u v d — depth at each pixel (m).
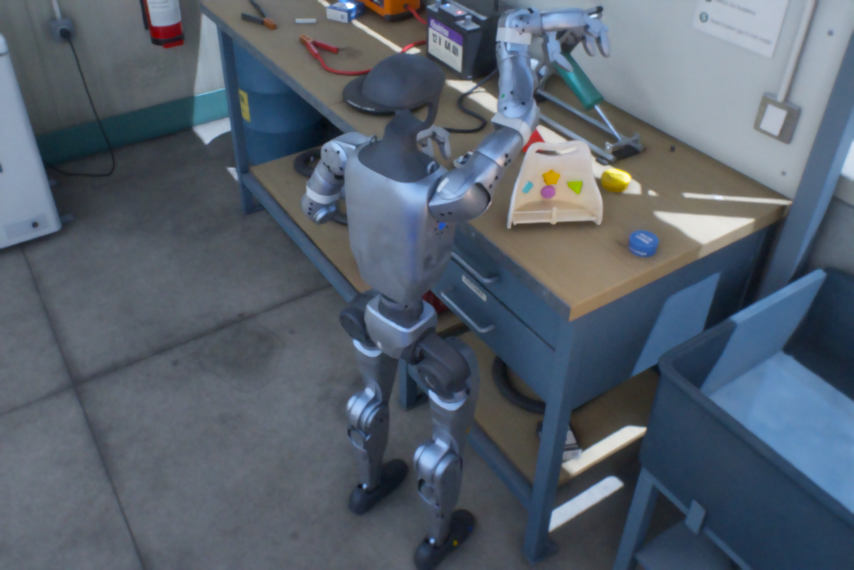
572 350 1.549
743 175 1.783
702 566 1.713
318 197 1.595
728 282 1.780
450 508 1.874
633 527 1.701
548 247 1.575
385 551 2.008
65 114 3.532
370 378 1.860
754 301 1.909
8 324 2.729
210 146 3.724
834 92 1.495
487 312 1.789
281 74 2.299
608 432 2.039
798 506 1.266
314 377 2.503
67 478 2.204
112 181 3.483
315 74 2.260
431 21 2.266
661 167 1.817
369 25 2.562
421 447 1.800
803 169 1.651
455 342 1.627
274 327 2.696
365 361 1.827
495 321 1.771
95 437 2.322
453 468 1.787
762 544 1.363
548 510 1.866
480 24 2.135
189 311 2.770
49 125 3.518
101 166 3.589
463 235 1.775
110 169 3.567
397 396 2.433
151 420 2.370
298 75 2.257
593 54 1.529
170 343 2.639
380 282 1.540
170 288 2.874
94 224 3.214
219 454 2.263
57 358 2.590
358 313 1.718
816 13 1.523
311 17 2.629
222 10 2.695
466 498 2.131
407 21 2.586
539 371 1.676
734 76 1.726
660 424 1.500
